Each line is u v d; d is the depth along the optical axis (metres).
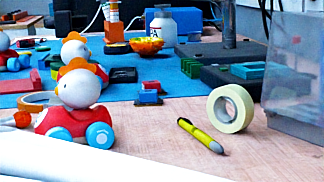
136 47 1.227
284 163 0.513
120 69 1.045
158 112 0.732
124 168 0.326
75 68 0.592
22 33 2.523
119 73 1.018
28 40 1.621
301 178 0.473
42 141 0.403
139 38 1.301
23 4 3.218
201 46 1.252
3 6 3.207
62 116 0.579
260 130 0.626
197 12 1.665
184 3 2.013
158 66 1.113
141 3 1.995
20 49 1.502
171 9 1.752
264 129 0.629
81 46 0.873
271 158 0.528
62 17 1.047
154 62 1.170
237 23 1.712
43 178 0.334
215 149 0.545
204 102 0.780
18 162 0.336
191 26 1.673
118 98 0.823
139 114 0.726
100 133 0.569
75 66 0.591
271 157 0.531
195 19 1.669
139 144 0.592
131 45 1.254
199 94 0.827
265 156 0.535
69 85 0.578
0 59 1.112
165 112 0.731
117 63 1.179
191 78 0.954
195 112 0.724
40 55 1.369
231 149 0.561
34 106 0.754
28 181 0.326
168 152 0.560
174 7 1.877
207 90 0.854
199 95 0.823
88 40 1.682
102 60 1.234
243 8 1.628
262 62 0.843
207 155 0.546
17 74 1.088
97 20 1.990
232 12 1.171
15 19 2.717
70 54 0.866
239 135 0.610
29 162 0.334
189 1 2.014
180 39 1.599
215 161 0.527
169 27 1.398
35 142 0.398
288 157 0.529
